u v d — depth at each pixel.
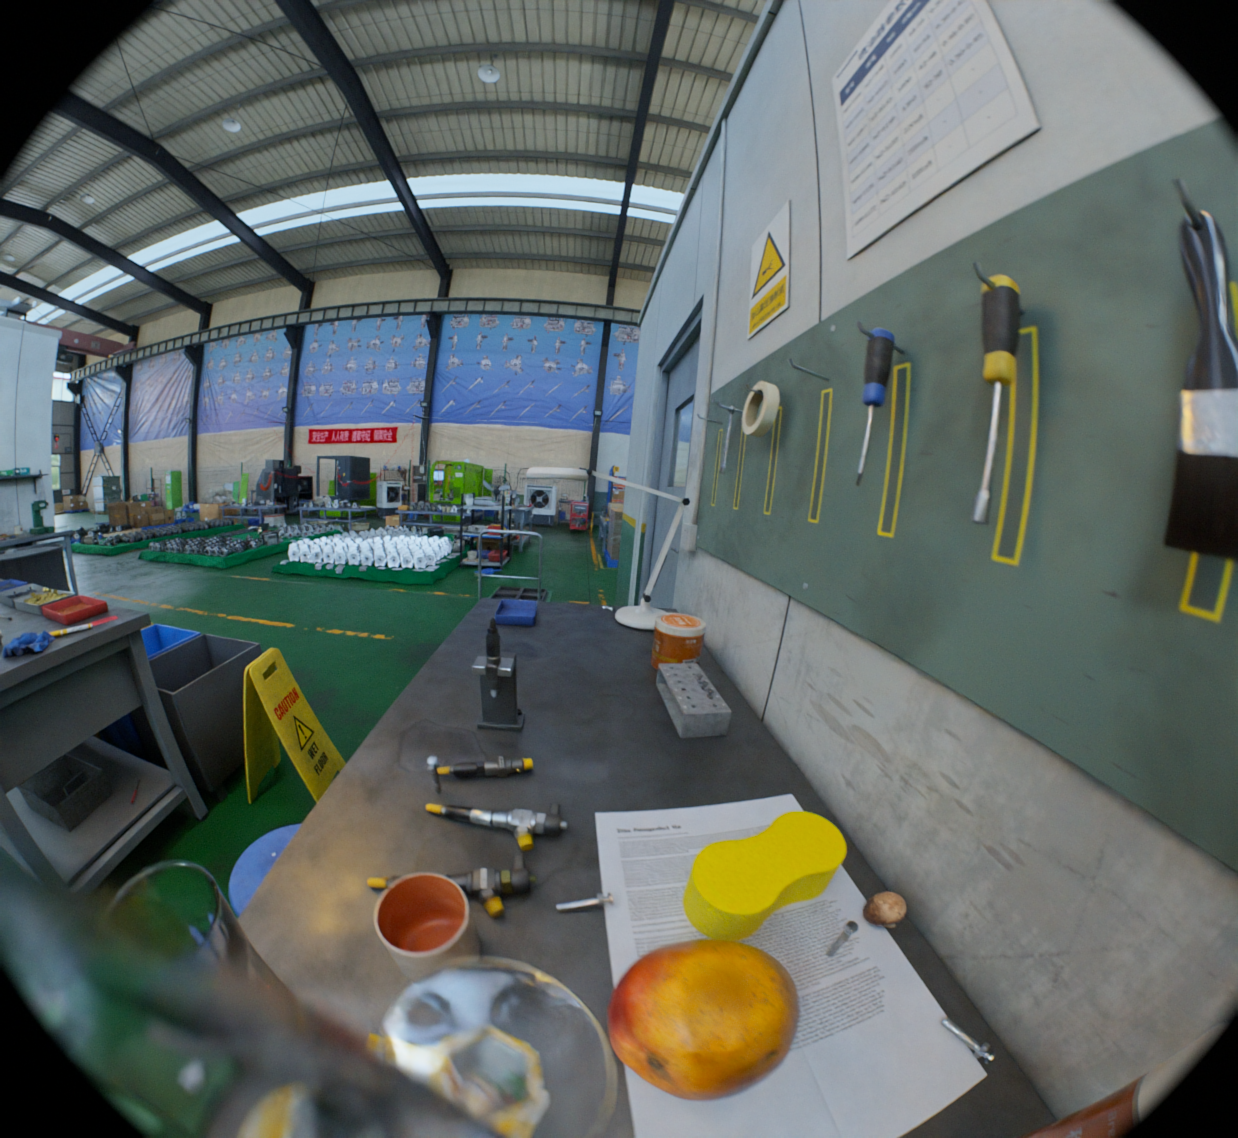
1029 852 0.189
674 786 0.511
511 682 0.588
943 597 0.330
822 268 0.539
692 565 1.307
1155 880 0.082
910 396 0.370
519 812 0.405
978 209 0.225
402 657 2.403
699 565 1.231
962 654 0.299
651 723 0.672
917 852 0.311
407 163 5.633
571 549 7.654
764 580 0.749
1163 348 0.099
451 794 0.437
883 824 0.374
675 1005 0.154
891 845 0.351
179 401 9.246
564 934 0.277
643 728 0.654
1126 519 0.148
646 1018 0.152
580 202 7.770
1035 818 0.195
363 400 11.024
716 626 1.044
